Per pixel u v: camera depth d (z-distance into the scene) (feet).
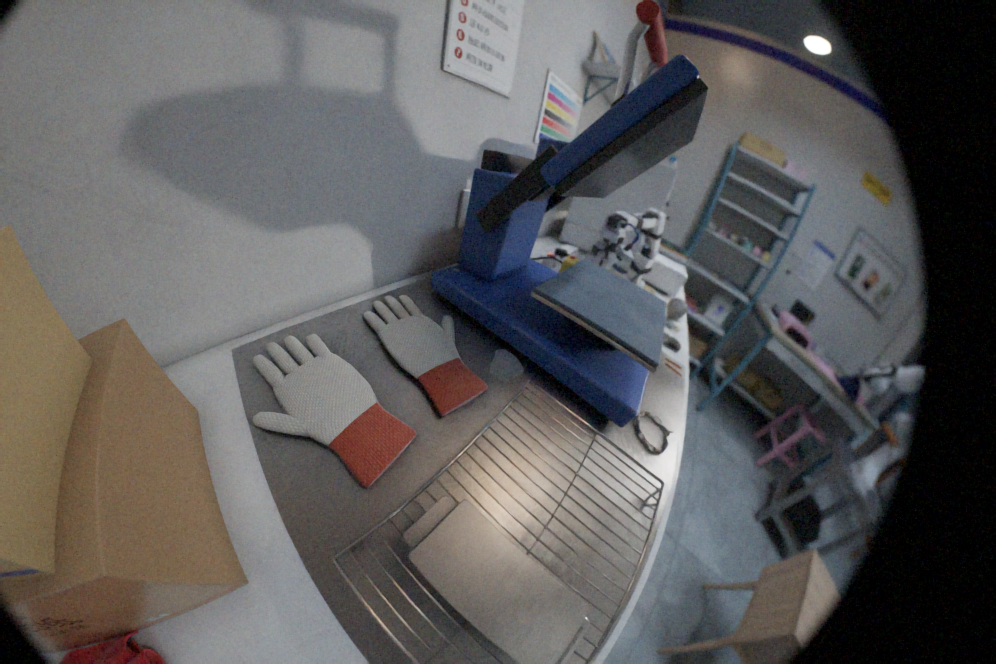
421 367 1.093
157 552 0.228
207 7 0.366
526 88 1.497
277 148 0.868
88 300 0.581
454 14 0.865
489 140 1.596
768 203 2.399
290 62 0.684
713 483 2.364
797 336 1.949
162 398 0.575
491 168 1.275
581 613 0.337
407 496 0.708
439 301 1.616
